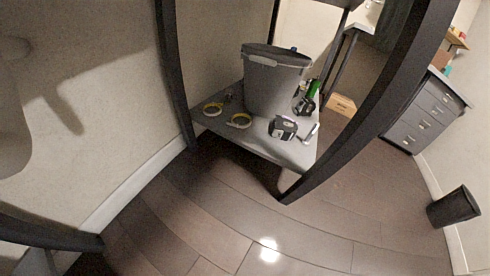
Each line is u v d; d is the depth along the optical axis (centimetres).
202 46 44.7
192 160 55.7
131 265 18.8
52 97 9.1
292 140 44.0
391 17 18.9
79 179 17.1
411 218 33.6
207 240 32.5
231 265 27.4
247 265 27.9
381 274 18.7
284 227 38.8
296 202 46.7
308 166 36.2
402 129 70.7
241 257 29.8
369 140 16.1
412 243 23.3
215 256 28.9
